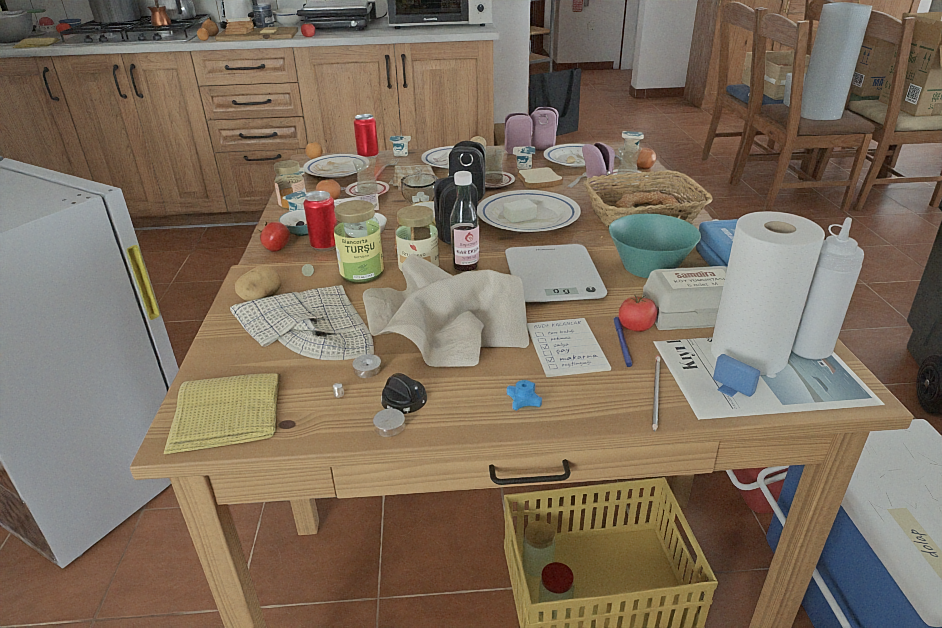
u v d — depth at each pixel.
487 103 3.120
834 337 1.027
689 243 1.299
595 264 1.350
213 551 1.029
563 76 4.419
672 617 1.497
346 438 0.925
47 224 1.391
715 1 4.741
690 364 1.053
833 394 0.982
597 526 1.677
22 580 1.627
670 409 0.963
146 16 3.279
